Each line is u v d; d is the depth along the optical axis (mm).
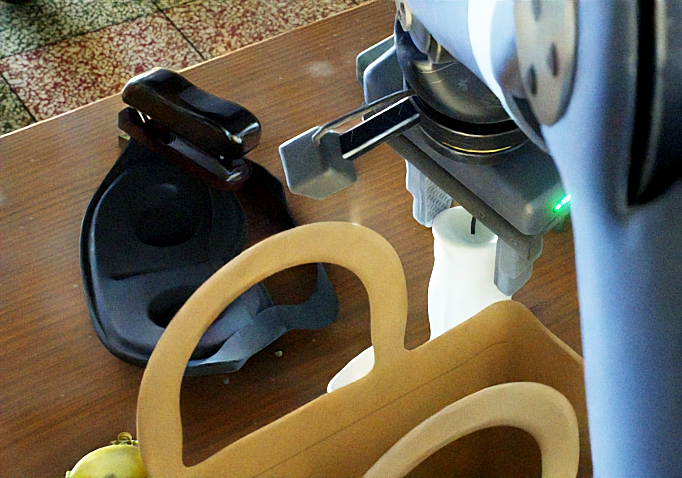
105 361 950
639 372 331
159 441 571
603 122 323
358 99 1153
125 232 1010
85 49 2760
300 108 1143
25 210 1050
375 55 1153
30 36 2784
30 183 1071
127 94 1035
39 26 2808
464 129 732
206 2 2882
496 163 757
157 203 1036
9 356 950
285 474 628
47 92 2664
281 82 1165
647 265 327
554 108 341
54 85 2680
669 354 325
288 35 1211
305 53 1194
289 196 1069
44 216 1046
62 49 2758
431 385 660
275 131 1122
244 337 918
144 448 568
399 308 620
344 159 735
